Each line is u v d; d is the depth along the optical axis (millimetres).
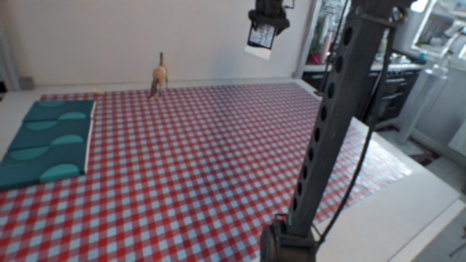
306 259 361
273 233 370
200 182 689
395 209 766
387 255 613
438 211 802
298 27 1499
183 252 512
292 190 740
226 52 1311
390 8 215
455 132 3139
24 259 439
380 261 594
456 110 3104
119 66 1052
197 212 603
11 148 624
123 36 1005
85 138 714
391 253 621
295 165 848
